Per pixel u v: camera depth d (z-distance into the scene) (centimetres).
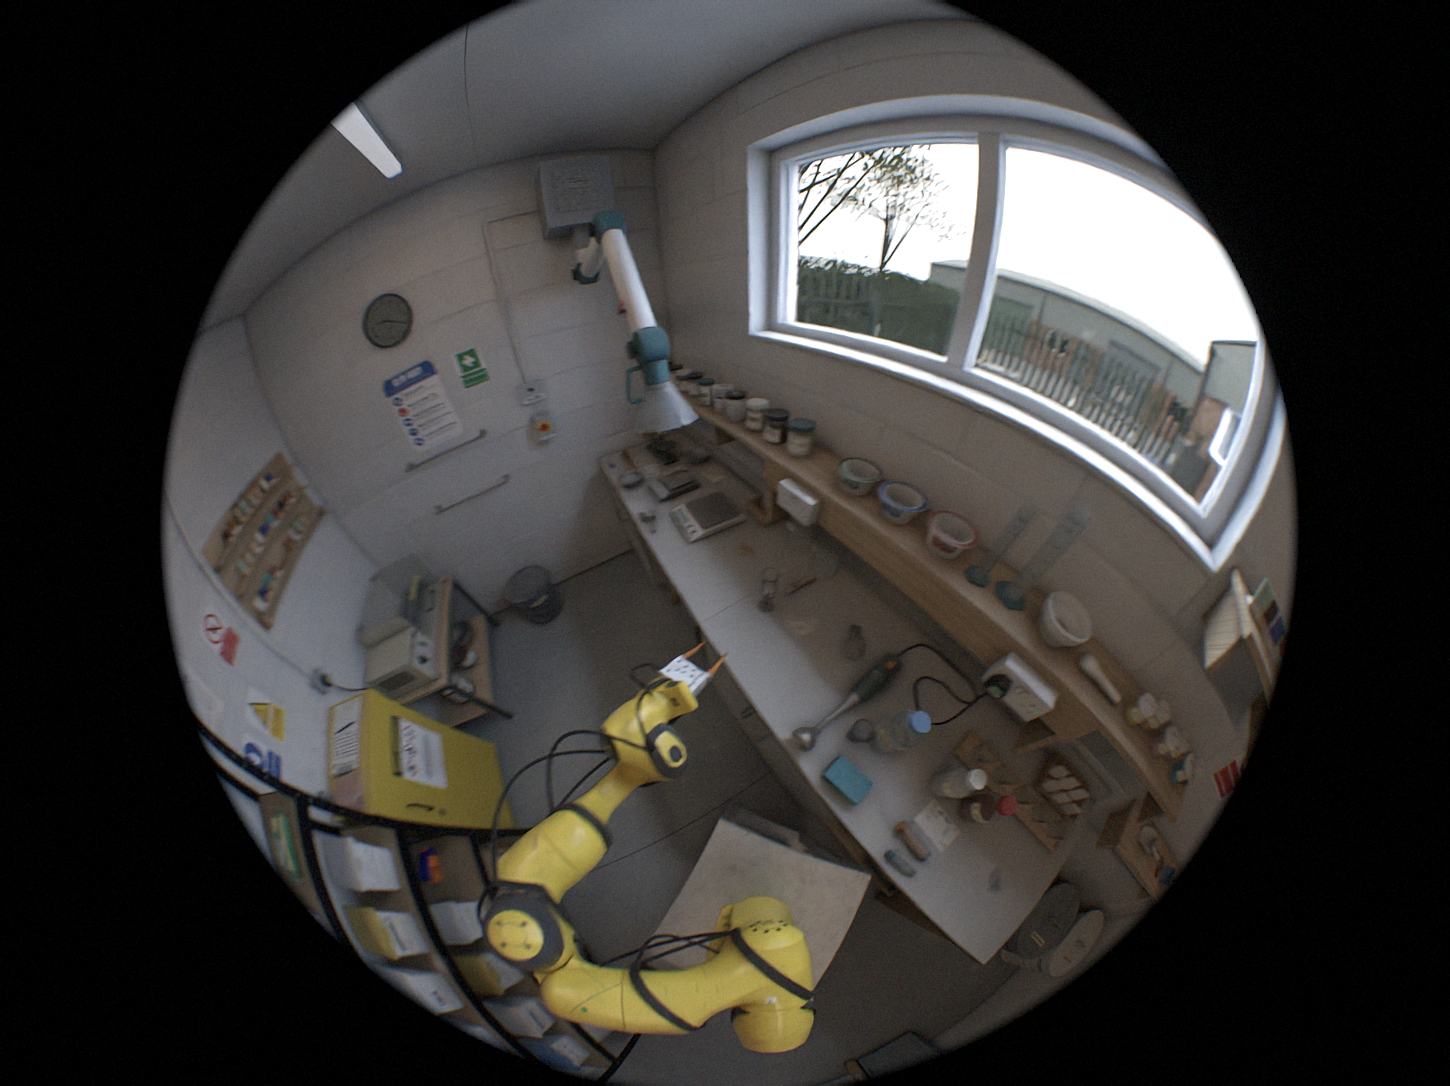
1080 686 35.1
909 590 67.8
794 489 87.6
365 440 94.0
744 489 150.0
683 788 124.3
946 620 60.6
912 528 69.4
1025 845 36.1
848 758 65.1
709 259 103.2
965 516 65.8
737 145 59.9
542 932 13.9
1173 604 23.0
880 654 85.5
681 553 120.1
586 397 156.4
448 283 83.9
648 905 80.9
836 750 67.0
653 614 200.0
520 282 103.2
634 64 25.8
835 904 38.1
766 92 39.0
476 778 96.3
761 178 68.2
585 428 166.6
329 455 82.1
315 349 53.8
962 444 60.0
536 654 177.1
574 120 49.0
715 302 113.5
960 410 56.8
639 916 76.2
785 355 96.1
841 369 80.1
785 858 47.7
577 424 162.4
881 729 60.7
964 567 59.5
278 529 52.1
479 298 96.7
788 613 98.4
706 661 175.0
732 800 119.8
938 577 58.8
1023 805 44.4
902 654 81.2
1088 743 41.7
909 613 92.0
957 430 59.4
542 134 51.4
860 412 81.7
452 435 123.9
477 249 82.3
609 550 231.0
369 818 29.9
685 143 73.0
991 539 61.4
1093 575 40.4
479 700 123.4
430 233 64.1
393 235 52.8
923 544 65.3
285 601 49.4
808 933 33.4
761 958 16.5
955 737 64.1
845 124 39.2
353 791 36.3
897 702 74.2
